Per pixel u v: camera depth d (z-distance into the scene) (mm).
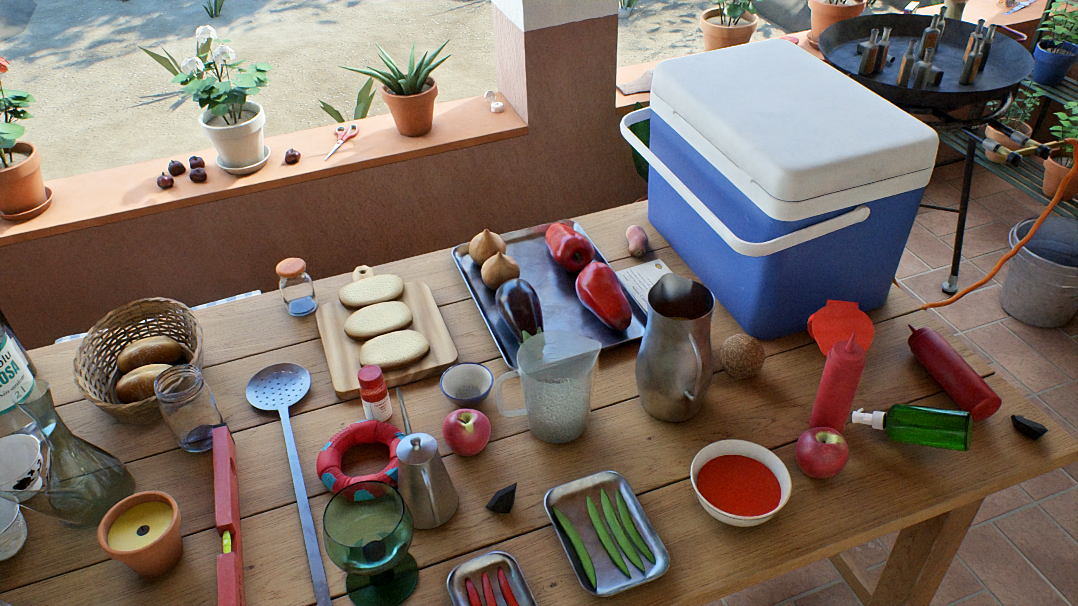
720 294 1526
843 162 1249
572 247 1568
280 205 2402
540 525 1176
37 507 1236
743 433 1293
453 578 1102
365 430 1285
